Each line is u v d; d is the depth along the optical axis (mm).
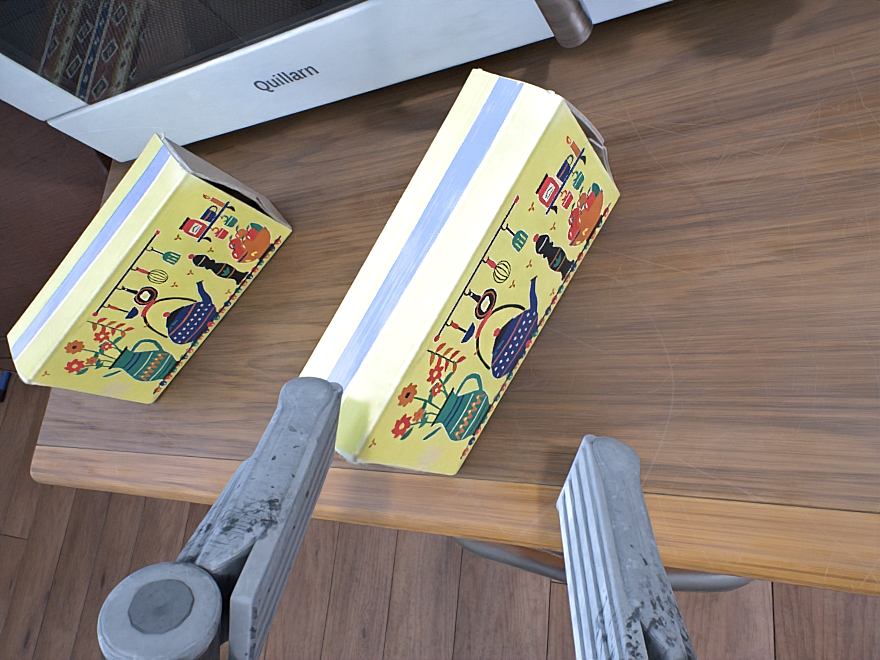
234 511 116
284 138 360
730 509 198
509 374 242
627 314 231
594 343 234
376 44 278
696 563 201
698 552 200
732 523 197
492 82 201
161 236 291
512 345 234
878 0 218
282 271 330
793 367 200
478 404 235
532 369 244
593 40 272
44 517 1919
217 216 302
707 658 977
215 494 312
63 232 577
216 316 340
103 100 346
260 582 105
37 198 565
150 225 285
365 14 262
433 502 250
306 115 356
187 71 312
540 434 235
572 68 273
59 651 1719
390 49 280
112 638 93
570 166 209
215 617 98
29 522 1950
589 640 124
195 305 327
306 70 299
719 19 245
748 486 197
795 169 216
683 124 241
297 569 1405
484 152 196
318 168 338
